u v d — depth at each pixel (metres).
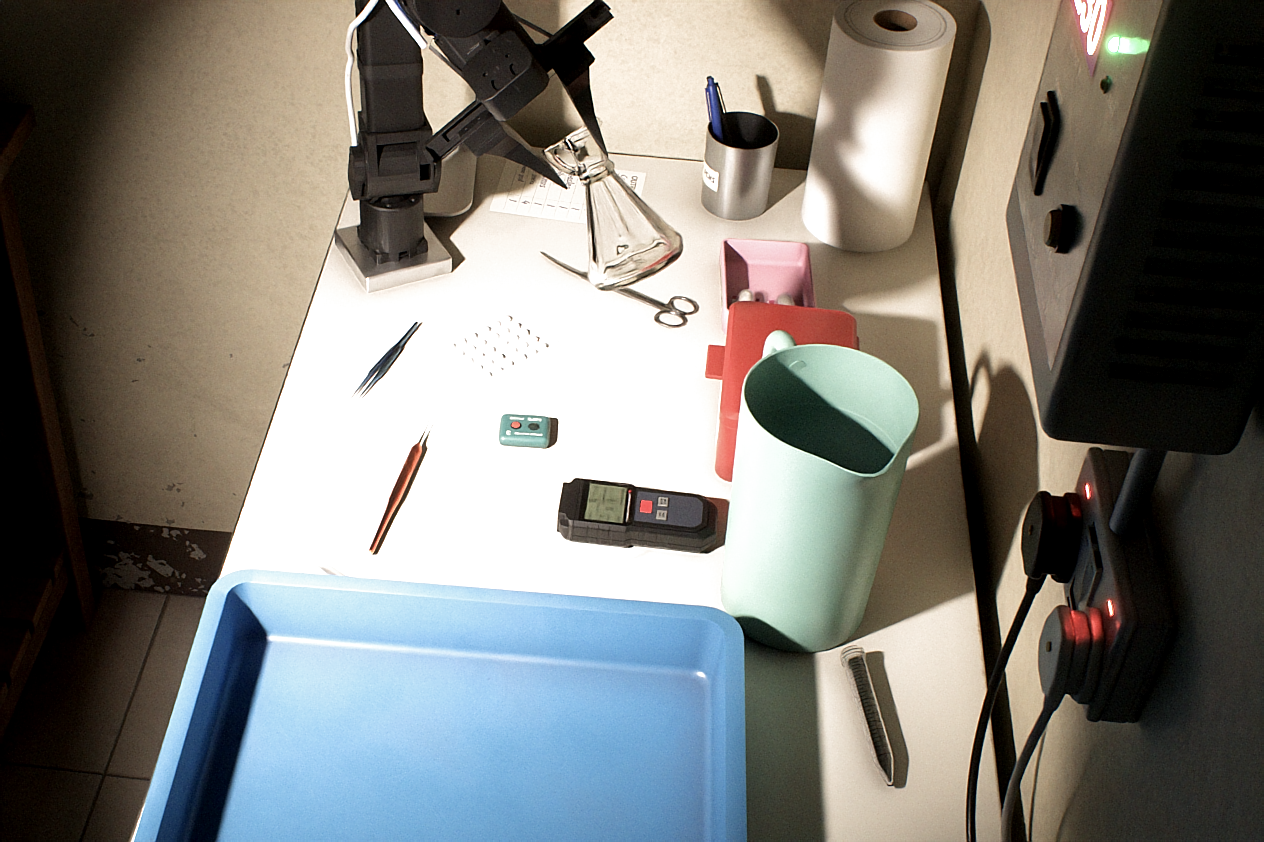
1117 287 0.781
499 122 1.266
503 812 1.190
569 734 1.242
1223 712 0.851
